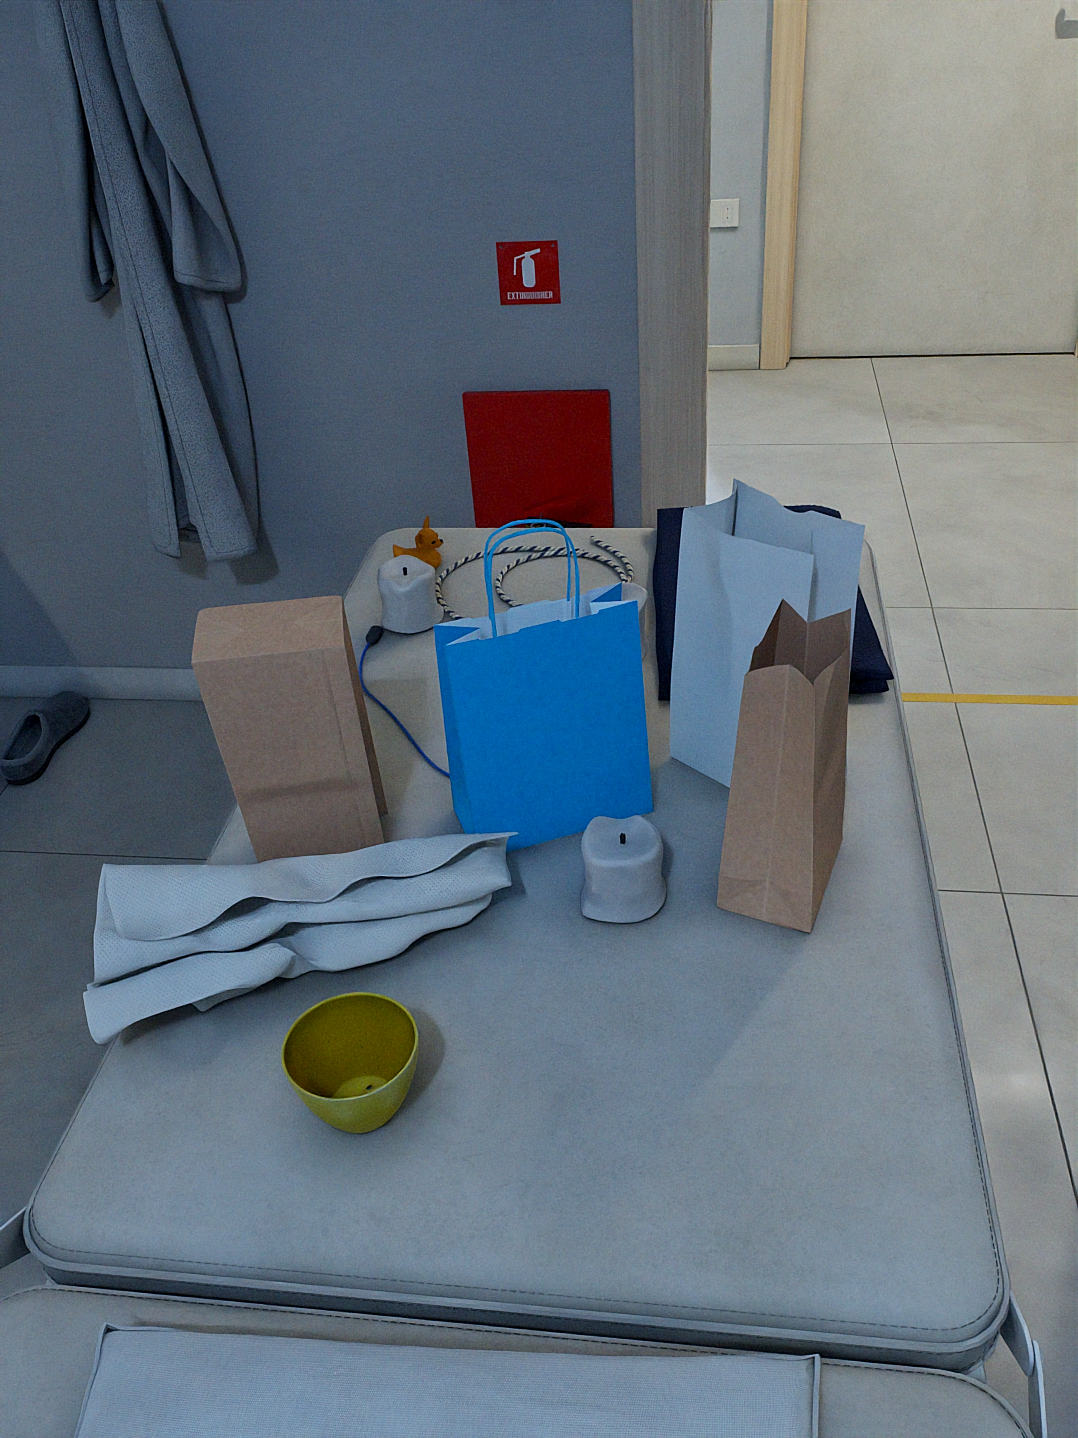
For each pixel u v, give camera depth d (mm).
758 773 1018
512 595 1590
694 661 1199
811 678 1055
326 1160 917
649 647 1466
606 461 2145
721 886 1087
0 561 2467
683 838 1182
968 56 3483
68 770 2420
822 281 3881
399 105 1890
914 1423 743
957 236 3754
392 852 1082
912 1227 845
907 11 3441
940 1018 999
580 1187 885
